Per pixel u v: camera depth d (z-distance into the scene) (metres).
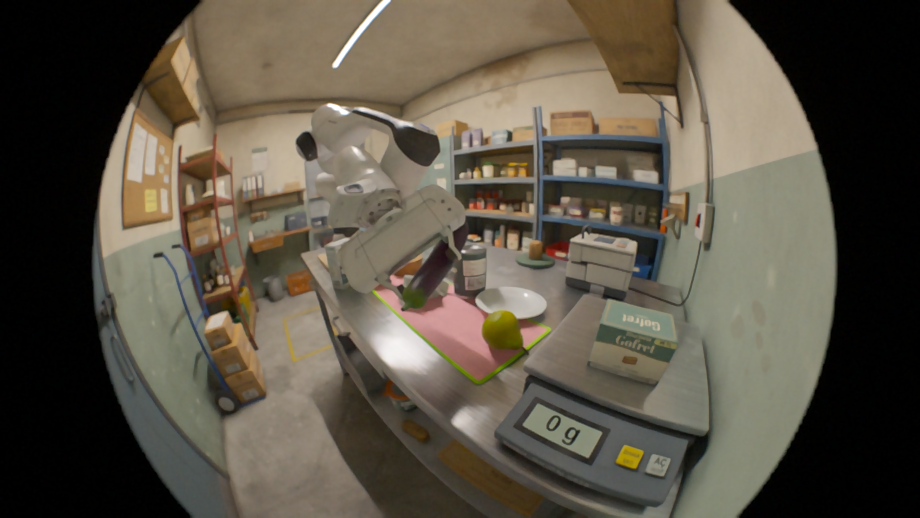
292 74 1.484
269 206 2.363
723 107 0.141
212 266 1.366
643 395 0.177
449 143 2.334
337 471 0.691
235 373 0.864
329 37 1.116
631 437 0.149
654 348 0.182
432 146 0.381
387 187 0.328
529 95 1.945
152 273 0.370
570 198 2.024
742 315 0.132
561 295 0.577
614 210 1.469
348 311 0.522
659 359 0.178
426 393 0.297
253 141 1.908
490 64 2.088
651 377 0.186
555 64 1.613
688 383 0.165
